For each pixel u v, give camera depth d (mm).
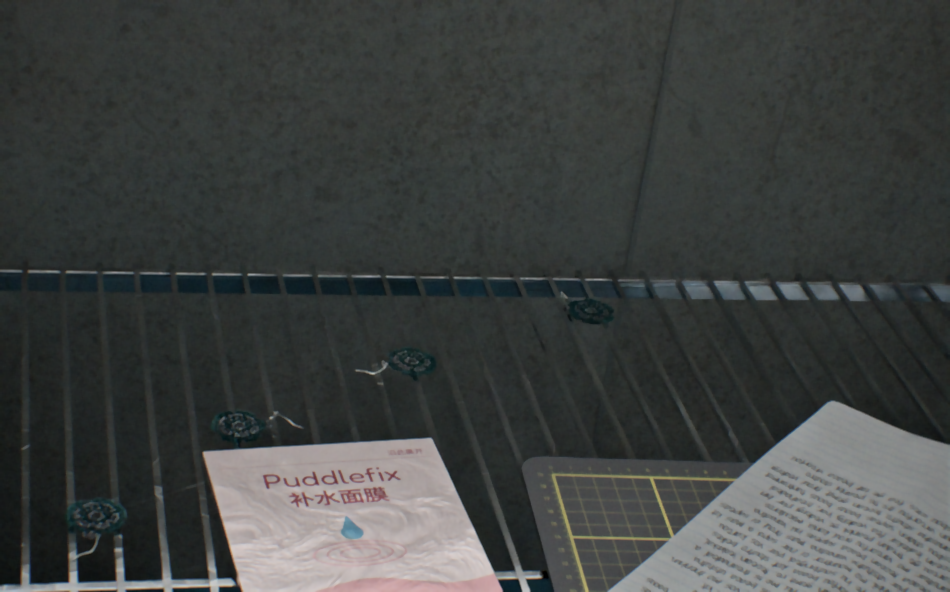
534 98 1214
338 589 847
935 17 1243
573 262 1282
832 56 1242
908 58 1254
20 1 1117
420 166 1222
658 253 1292
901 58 1253
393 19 1168
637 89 1226
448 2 1170
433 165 1224
